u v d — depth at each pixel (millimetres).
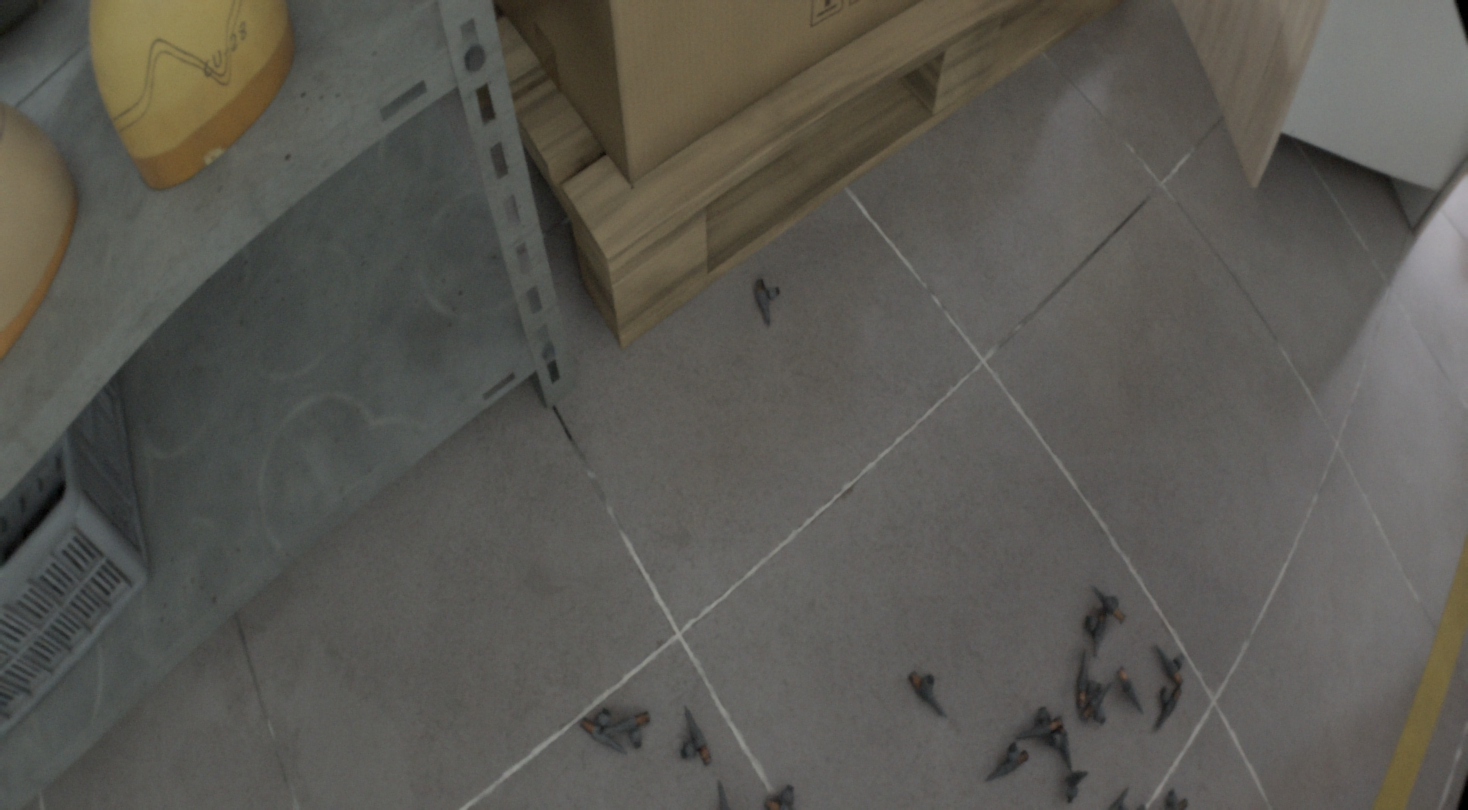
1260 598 758
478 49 535
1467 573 737
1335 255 978
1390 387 874
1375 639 715
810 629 767
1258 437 844
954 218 973
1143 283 937
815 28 856
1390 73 789
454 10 503
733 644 762
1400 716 667
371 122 514
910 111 1024
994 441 847
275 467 736
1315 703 695
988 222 971
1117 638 752
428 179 887
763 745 722
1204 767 686
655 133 796
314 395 770
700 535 807
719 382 879
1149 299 927
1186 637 747
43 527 516
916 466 836
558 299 925
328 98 507
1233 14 998
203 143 472
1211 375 881
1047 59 1109
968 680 742
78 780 654
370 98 504
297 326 806
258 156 488
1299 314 925
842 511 816
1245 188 1020
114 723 635
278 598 773
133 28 380
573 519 815
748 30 789
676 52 745
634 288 840
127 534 644
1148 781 687
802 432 853
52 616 567
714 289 929
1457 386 876
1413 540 767
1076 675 739
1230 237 977
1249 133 1005
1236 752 687
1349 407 861
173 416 761
